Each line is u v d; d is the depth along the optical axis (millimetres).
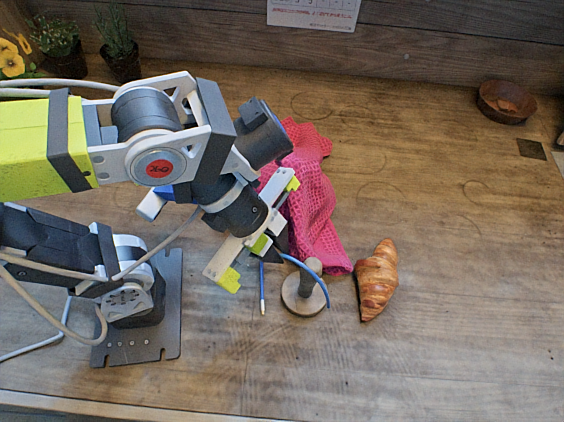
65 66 782
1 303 519
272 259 428
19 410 1098
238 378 479
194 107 291
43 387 458
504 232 640
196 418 450
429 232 631
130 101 260
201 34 828
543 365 507
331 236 612
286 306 527
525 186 707
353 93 850
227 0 755
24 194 236
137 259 407
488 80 849
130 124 248
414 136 774
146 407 454
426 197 677
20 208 316
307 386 477
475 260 603
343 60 858
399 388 481
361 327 527
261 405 461
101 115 274
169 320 510
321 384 480
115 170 257
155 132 246
